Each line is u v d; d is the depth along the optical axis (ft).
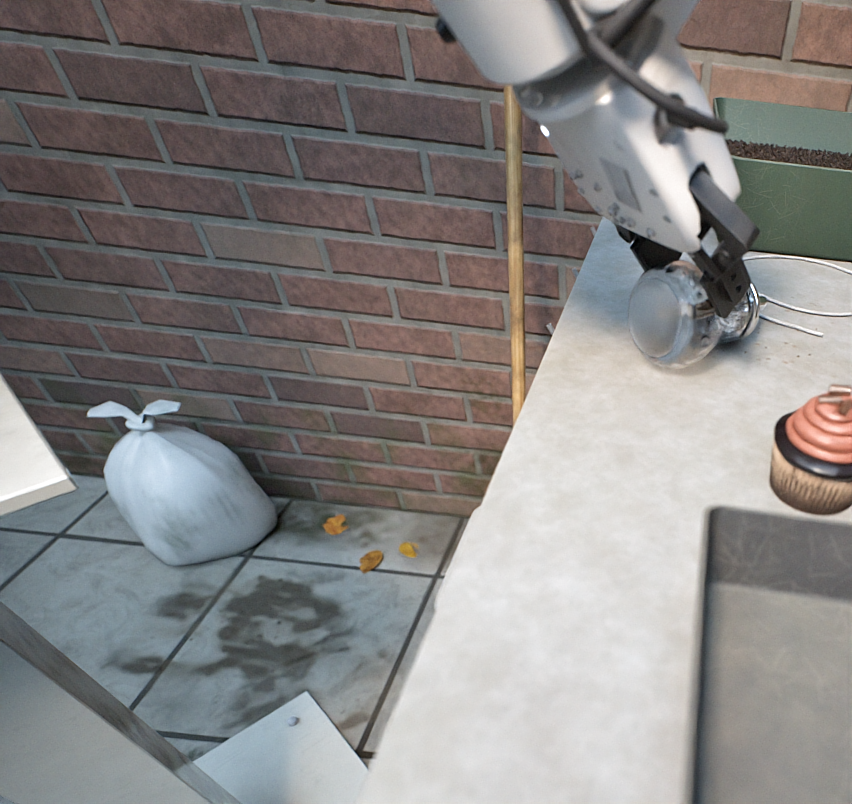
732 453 1.234
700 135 0.938
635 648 0.873
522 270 2.958
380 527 4.904
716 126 0.802
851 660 0.882
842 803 0.731
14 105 3.052
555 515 1.055
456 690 0.800
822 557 0.902
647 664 0.856
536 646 0.860
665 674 0.847
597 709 0.799
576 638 0.876
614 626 0.898
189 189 3.293
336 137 3.060
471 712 0.780
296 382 4.180
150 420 3.873
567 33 0.751
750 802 0.721
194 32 2.783
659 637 0.891
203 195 3.311
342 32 2.746
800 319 1.724
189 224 3.433
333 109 2.971
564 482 1.120
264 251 3.518
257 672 3.897
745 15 2.607
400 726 0.758
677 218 1.014
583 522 1.049
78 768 2.001
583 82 0.850
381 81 2.873
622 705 0.807
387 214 3.318
